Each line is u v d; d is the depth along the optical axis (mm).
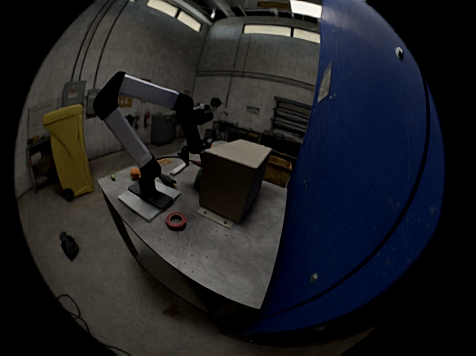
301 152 997
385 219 74
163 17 1693
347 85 246
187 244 325
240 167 368
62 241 414
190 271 254
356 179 176
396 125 70
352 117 225
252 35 2919
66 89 738
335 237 179
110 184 447
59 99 711
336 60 318
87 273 420
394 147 78
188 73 3867
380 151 113
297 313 128
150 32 1794
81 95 1167
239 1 2100
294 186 859
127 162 2378
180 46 2921
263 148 578
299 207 538
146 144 3583
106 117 231
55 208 640
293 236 442
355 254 103
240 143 576
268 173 758
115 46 1294
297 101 3244
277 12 2038
